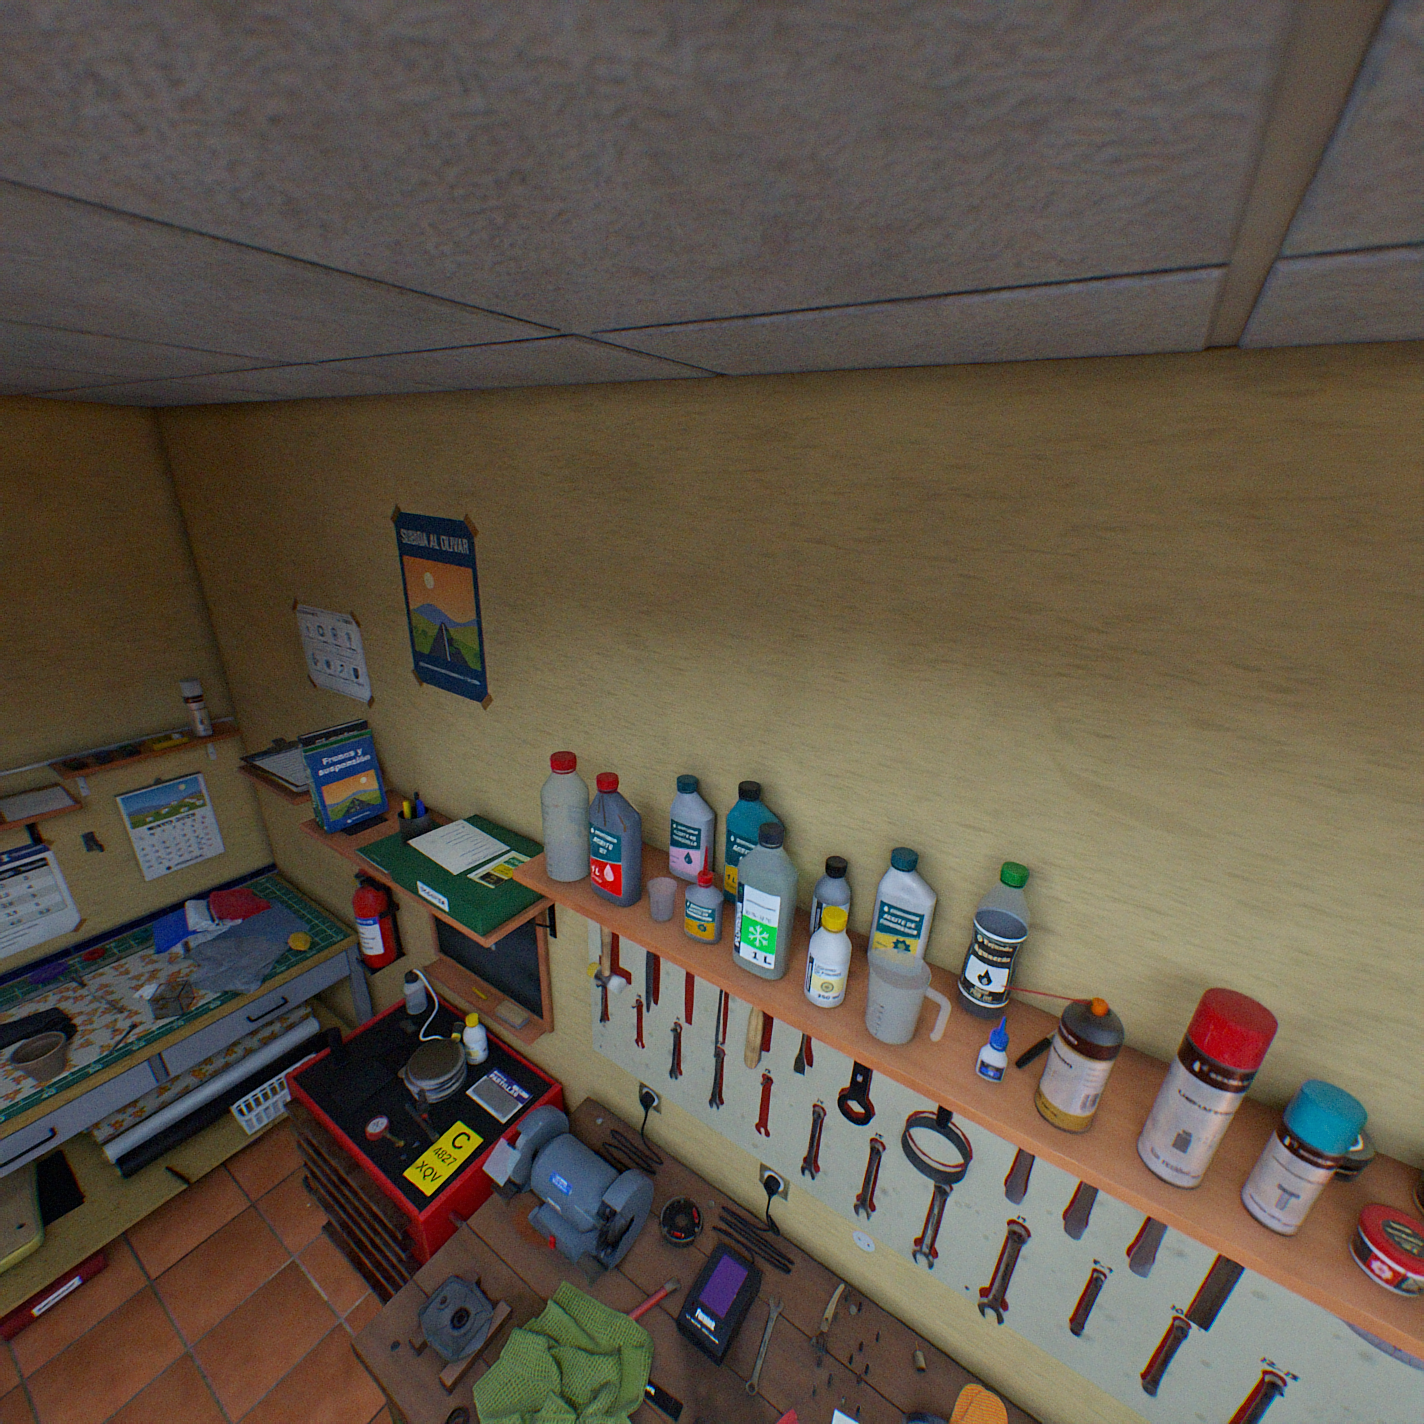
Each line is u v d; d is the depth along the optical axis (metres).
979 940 0.920
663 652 1.186
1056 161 0.286
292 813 2.482
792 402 0.913
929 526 0.859
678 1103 1.526
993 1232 1.106
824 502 0.930
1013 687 0.860
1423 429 0.592
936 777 0.960
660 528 1.106
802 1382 1.248
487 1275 1.392
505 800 1.627
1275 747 0.723
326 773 1.674
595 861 1.167
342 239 0.426
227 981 2.138
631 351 0.798
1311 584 0.666
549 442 1.189
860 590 0.939
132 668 2.215
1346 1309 0.634
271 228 0.411
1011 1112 0.812
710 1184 1.626
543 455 1.207
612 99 0.253
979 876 0.968
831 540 0.941
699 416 1.001
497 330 0.691
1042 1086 0.809
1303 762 0.713
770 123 0.265
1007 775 0.900
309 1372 1.918
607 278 0.488
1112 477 0.732
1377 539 0.629
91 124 0.289
